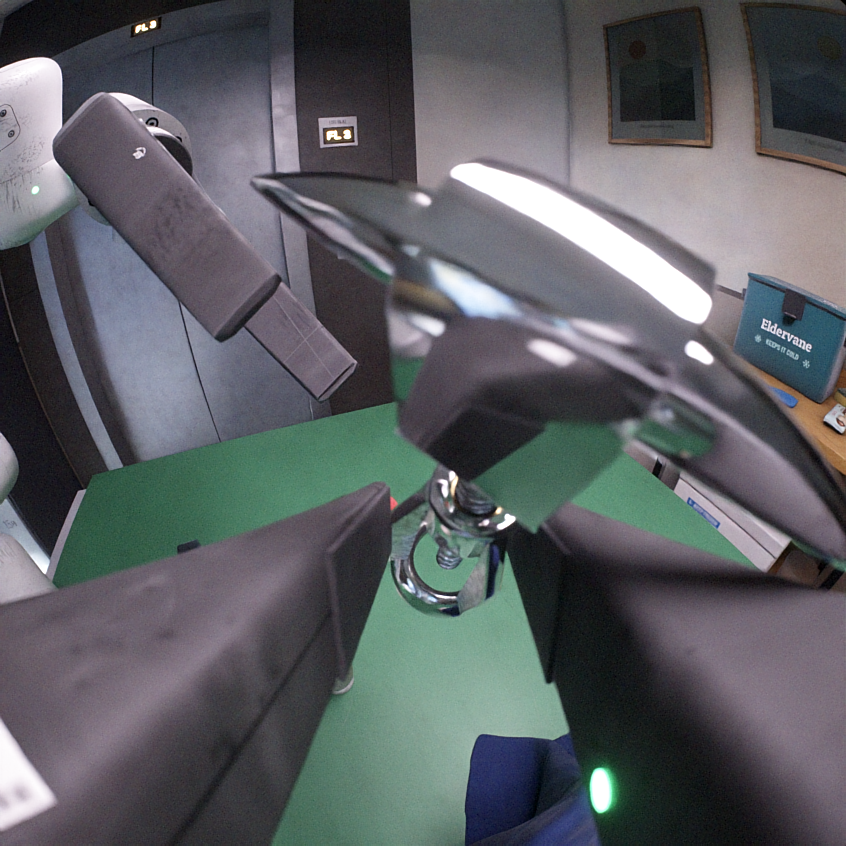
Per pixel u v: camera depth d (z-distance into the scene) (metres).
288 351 0.140
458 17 0.942
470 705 0.357
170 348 1.394
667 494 0.614
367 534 0.072
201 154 1.056
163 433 1.557
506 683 0.376
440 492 0.073
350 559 0.059
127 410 1.431
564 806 0.138
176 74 0.822
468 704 0.358
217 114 0.991
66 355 1.088
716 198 0.889
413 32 0.948
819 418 0.532
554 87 1.223
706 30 0.529
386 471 0.711
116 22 0.495
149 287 1.235
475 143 1.293
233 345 1.504
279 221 1.319
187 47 0.768
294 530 0.055
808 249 0.647
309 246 1.309
